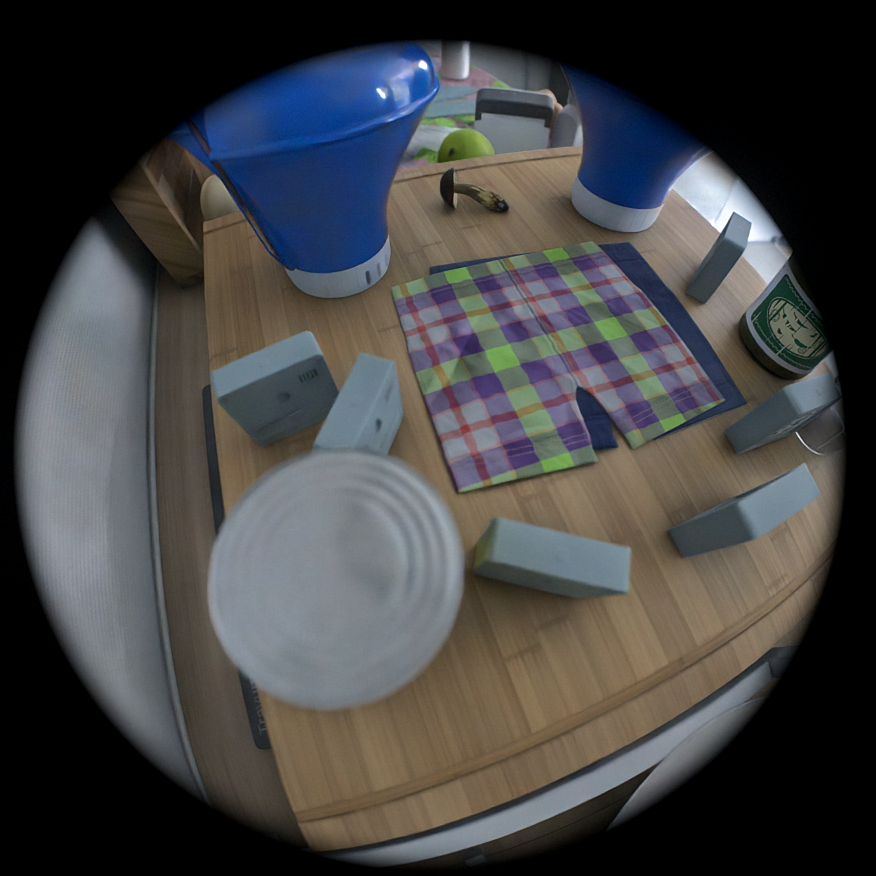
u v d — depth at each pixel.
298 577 0.103
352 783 0.158
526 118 0.419
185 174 0.427
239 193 0.191
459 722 0.170
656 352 0.254
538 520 0.211
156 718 0.192
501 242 0.309
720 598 0.190
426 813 0.153
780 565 0.196
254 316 0.277
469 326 0.264
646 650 0.181
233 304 0.283
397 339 0.265
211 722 0.210
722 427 0.234
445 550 0.106
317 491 0.114
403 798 0.156
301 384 0.200
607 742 0.164
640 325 0.264
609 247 0.303
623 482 0.219
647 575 0.197
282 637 0.097
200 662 0.225
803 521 0.206
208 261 0.307
